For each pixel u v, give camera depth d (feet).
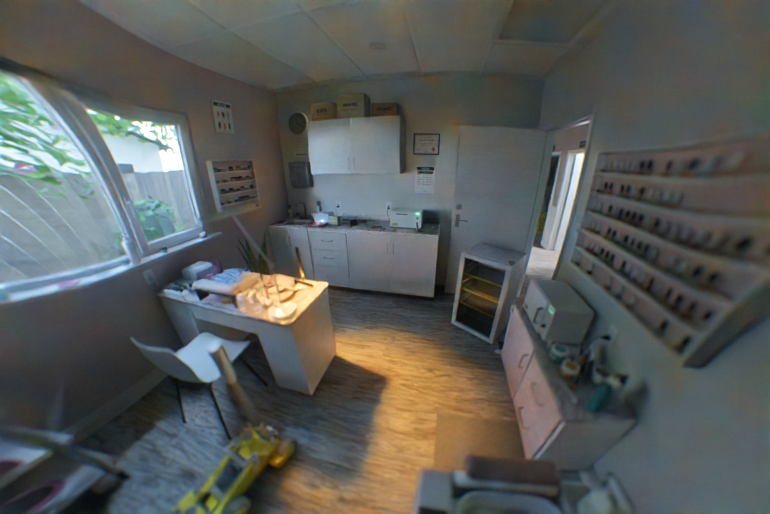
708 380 1.958
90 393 3.766
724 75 2.082
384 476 3.685
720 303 1.798
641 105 2.938
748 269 1.663
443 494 2.549
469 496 2.520
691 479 2.035
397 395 5.358
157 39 4.036
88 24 3.515
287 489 3.344
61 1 3.361
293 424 4.531
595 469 3.175
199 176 5.933
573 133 12.070
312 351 5.072
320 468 3.748
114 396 4.081
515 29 4.073
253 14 3.529
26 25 3.146
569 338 4.096
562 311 3.895
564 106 5.434
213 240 6.701
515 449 4.040
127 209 4.192
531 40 4.404
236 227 7.589
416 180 8.873
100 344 3.852
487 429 4.491
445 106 7.615
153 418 4.138
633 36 3.079
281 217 10.014
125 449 3.586
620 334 3.291
